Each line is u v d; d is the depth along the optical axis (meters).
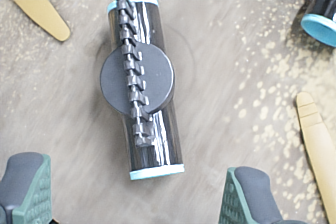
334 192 0.264
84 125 0.289
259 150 0.276
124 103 0.240
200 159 0.279
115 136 0.286
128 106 0.240
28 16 0.301
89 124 0.288
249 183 0.150
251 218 0.135
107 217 0.281
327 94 0.275
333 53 0.277
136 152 0.251
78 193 0.284
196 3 0.290
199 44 0.287
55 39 0.297
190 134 0.281
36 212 0.139
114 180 0.283
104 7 0.296
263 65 0.281
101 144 0.286
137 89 0.232
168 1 0.292
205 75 0.284
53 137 0.290
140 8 0.260
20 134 0.292
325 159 0.267
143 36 0.257
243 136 0.278
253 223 0.132
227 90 0.282
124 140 0.285
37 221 0.141
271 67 0.281
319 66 0.277
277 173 0.273
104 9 0.296
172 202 0.278
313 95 0.276
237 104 0.280
